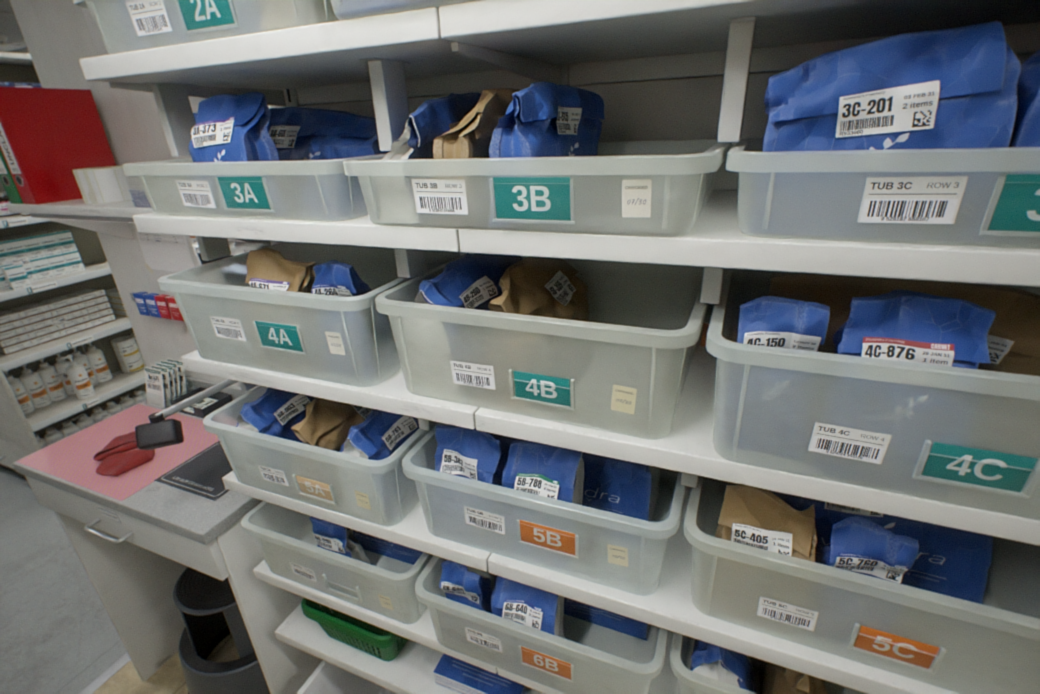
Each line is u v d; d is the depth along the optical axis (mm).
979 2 464
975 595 698
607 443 639
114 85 781
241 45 621
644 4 445
